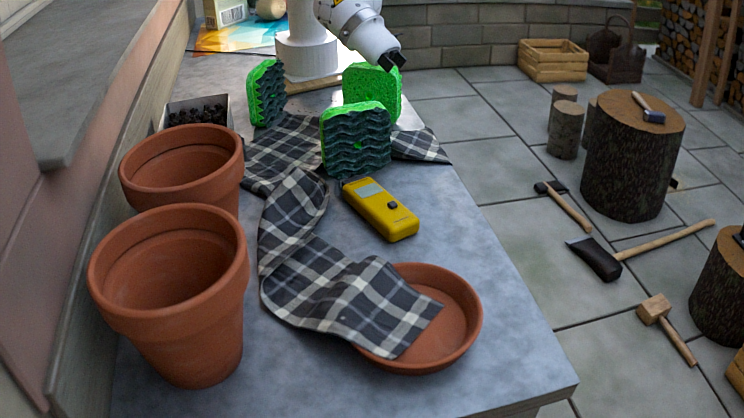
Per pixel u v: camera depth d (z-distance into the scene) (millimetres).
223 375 502
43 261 402
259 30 1437
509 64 3507
